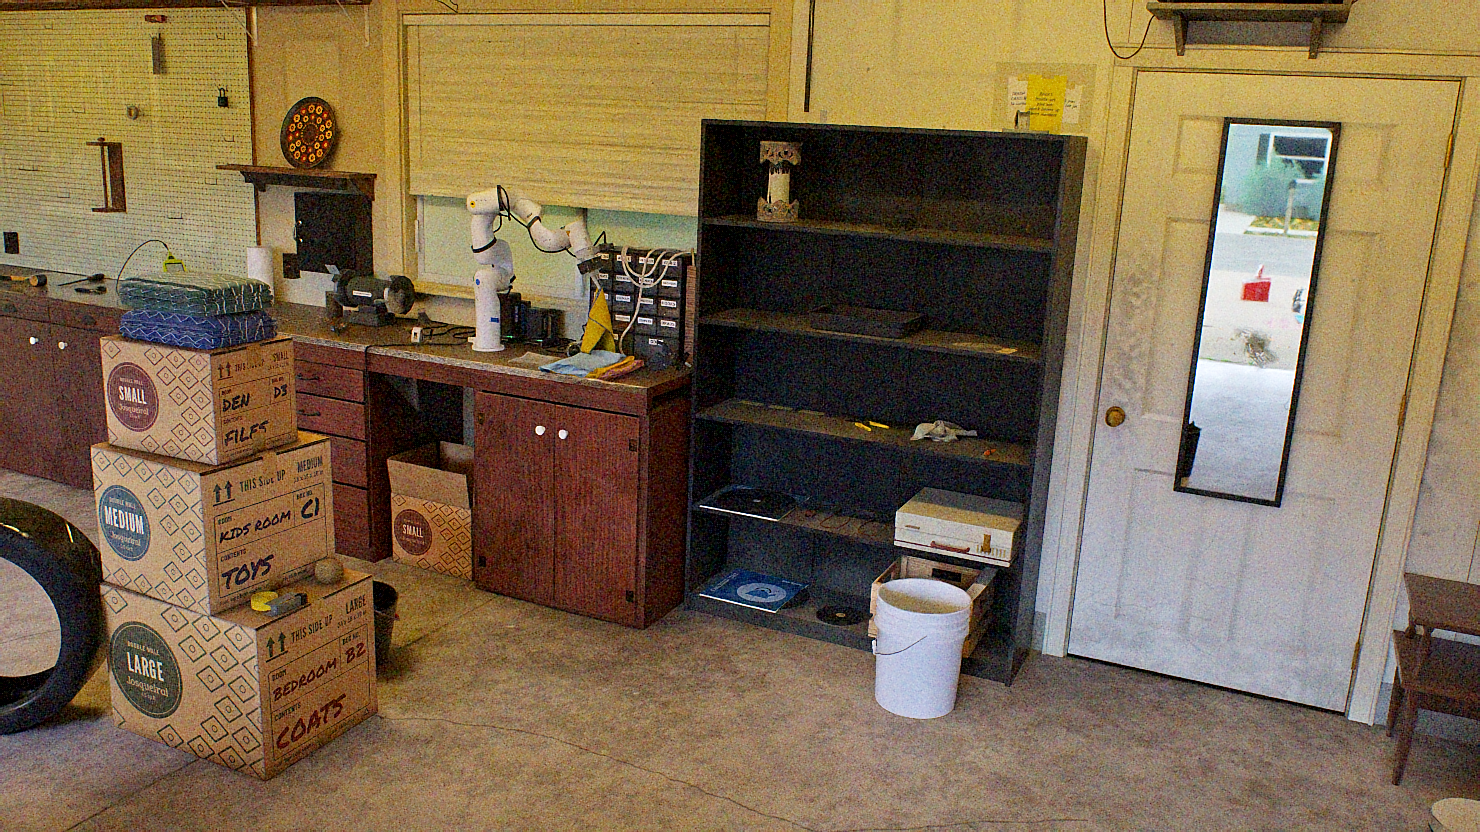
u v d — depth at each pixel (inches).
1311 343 144.39
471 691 148.41
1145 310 152.08
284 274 214.25
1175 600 158.05
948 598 152.26
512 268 180.93
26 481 220.91
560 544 171.15
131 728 134.10
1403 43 133.59
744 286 174.99
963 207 158.50
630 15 175.34
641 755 135.24
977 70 155.07
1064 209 141.99
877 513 171.90
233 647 123.63
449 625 167.35
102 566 131.26
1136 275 151.68
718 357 172.79
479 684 150.35
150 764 128.15
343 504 188.56
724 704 148.15
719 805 125.92
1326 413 145.25
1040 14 150.20
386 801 123.65
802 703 149.31
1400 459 142.04
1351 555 147.21
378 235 204.65
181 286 121.71
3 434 224.80
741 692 151.51
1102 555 161.05
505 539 175.44
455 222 200.68
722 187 165.91
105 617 131.84
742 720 144.34
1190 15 137.06
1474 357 136.92
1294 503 149.01
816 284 169.97
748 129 169.62
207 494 121.26
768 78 167.80
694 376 167.26
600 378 162.72
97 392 209.78
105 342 125.27
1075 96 150.38
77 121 230.86
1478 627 127.57
